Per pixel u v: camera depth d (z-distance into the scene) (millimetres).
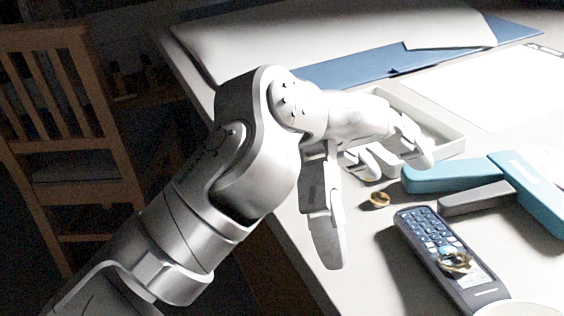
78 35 1206
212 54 982
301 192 360
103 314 272
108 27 2782
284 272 1392
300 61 916
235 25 1160
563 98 701
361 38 986
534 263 445
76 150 1604
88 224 2047
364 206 542
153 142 1666
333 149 367
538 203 483
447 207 498
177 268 275
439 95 751
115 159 1458
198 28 1171
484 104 711
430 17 1053
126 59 2906
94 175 1522
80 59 1249
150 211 288
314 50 956
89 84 1295
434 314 410
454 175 536
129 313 280
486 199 503
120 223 2029
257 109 294
